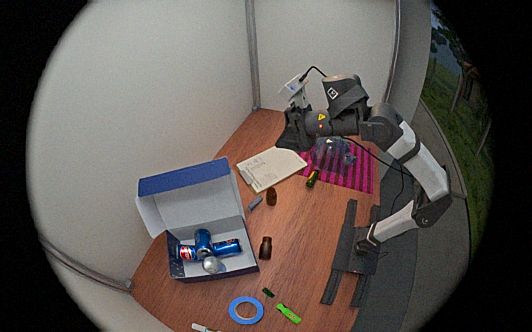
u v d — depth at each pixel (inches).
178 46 21.52
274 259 24.82
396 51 25.50
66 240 9.39
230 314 17.47
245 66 41.79
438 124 93.40
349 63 34.56
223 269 21.72
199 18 22.25
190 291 20.80
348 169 35.89
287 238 27.16
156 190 18.87
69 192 10.97
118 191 18.83
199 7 20.81
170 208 22.94
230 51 34.03
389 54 27.79
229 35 31.47
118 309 10.33
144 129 21.40
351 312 16.60
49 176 7.86
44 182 7.01
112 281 15.33
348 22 27.29
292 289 21.12
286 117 14.45
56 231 7.97
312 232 27.49
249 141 43.73
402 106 38.78
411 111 38.06
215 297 20.42
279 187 34.22
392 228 14.76
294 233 27.67
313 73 40.47
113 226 18.04
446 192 8.15
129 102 17.68
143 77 18.32
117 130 17.12
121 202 19.47
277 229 28.40
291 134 16.05
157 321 15.08
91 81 11.26
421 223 10.81
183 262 24.27
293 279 22.26
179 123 27.84
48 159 7.63
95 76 11.52
